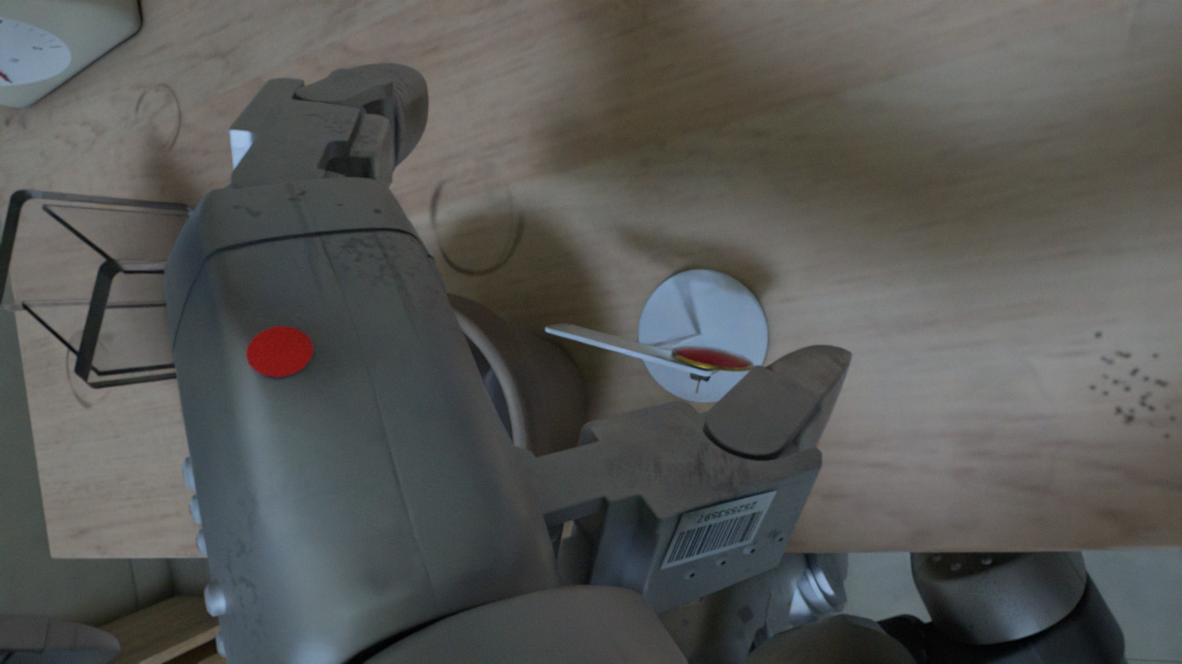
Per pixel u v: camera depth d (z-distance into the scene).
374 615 0.077
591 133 0.356
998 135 0.278
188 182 0.497
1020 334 0.278
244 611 0.082
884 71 0.295
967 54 0.281
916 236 0.293
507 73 0.376
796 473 0.123
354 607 0.077
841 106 0.303
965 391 0.288
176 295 0.107
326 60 0.433
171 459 0.523
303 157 0.132
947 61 0.284
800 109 0.311
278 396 0.087
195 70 0.487
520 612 0.074
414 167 0.407
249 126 0.140
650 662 0.075
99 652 0.326
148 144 0.514
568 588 0.079
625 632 0.077
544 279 0.373
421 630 0.076
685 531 0.115
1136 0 0.256
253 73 0.462
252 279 0.097
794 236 0.315
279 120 0.145
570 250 0.365
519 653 0.070
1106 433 0.268
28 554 1.677
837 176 0.305
